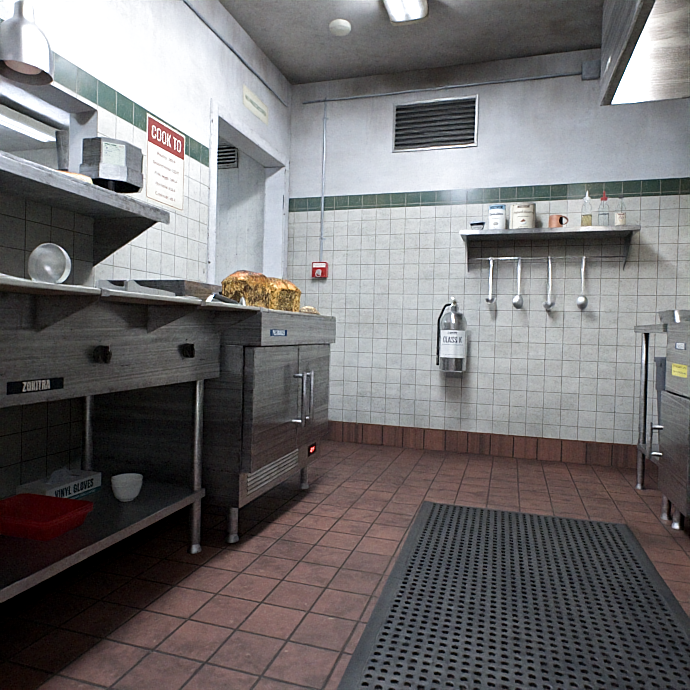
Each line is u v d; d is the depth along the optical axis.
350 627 1.458
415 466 3.245
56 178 1.547
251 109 3.412
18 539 1.433
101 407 2.141
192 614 1.502
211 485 1.993
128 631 1.410
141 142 2.423
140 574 1.736
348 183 3.890
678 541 2.148
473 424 3.636
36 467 1.934
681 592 1.713
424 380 3.733
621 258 3.359
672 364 2.255
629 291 3.346
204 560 1.853
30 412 1.903
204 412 2.000
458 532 2.158
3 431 1.803
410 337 3.761
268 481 2.191
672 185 3.272
